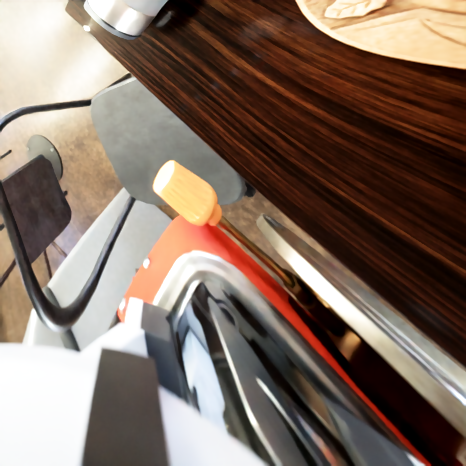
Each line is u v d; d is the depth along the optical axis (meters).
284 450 0.097
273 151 0.304
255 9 0.282
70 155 1.693
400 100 0.254
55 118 1.707
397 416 0.124
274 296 0.127
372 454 0.097
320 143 0.282
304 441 0.106
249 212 1.096
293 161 0.297
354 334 0.122
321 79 0.268
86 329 0.937
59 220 0.720
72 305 0.675
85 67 1.451
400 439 0.118
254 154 0.315
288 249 0.121
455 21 0.218
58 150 1.758
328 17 0.239
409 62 0.247
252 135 0.311
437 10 0.221
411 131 0.257
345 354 0.123
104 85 1.396
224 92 0.318
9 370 0.079
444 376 0.133
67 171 1.747
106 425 0.061
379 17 0.228
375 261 0.294
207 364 0.115
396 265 0.289
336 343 0.124
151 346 0.102
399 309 0.299
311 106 0.277
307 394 0.113
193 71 0.334
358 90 0.260
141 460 0.057
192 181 0.128
